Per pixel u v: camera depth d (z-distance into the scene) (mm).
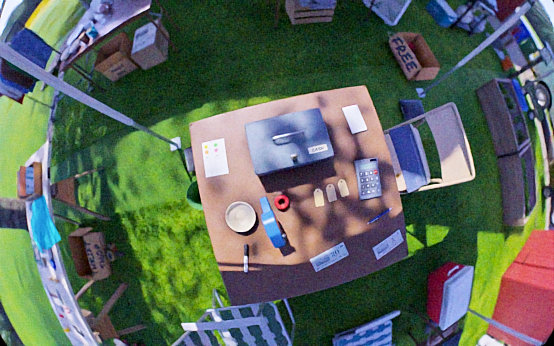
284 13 1715
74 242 1211
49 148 828
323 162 790
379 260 726
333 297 1344
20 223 1544
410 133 1067
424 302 1282
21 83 681
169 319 1322
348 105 823
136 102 1620
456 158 809
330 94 831
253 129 722
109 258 1357
